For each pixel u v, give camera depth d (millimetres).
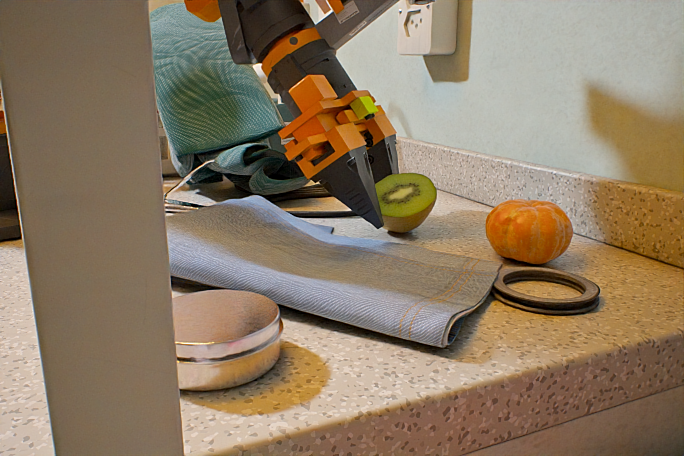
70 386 133
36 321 127
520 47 540
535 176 514
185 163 590
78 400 134
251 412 226
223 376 239
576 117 487
